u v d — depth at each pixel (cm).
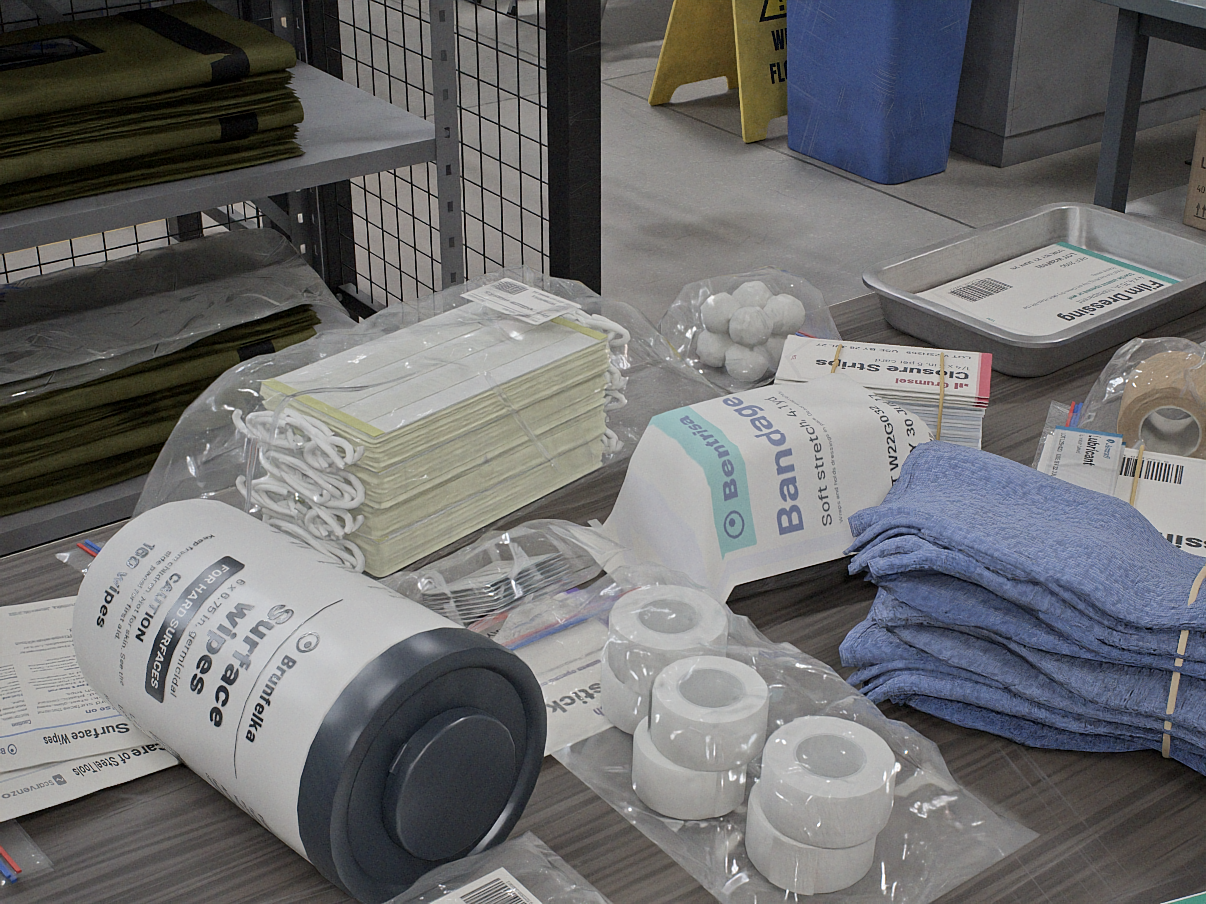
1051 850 73.3
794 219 351.1
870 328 120.2
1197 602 74.8
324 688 66.7
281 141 229.4
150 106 215.7
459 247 243.3
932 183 369.8
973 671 77.4
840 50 366.1
